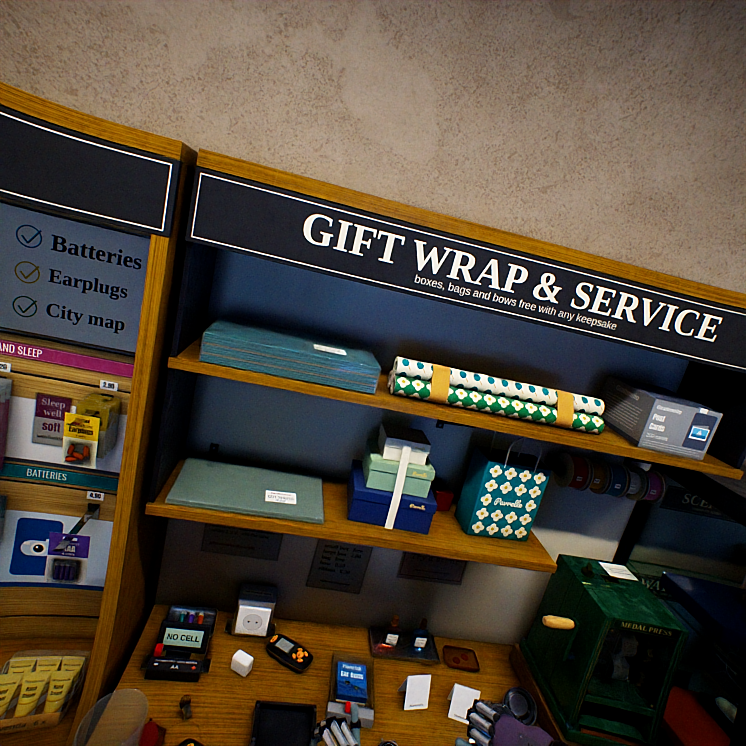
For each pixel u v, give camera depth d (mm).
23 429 1183
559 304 984
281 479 1204
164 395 957
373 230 906
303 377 981
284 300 1169
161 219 834
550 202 1212
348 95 1099
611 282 984
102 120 788
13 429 1180
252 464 1270
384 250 918
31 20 1015
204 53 1048
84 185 808
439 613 1462
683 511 1461
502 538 1213
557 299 981
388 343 1226
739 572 1537
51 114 780
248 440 1253
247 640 1304
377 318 1206
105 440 1131
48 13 1014
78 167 800
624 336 1018
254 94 1078
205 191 858
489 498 1173
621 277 985
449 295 954
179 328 926
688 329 1030
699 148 1218
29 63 1029
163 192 824
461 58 1105
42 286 1098
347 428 1275
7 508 1230
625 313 1005
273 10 1042
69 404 1177
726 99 1196
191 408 1211
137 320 1139
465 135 1149
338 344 1128
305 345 1033
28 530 1251
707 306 1021
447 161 1159
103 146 796
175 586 1341
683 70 1167
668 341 1032
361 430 1281
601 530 1448
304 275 1159
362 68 1088
